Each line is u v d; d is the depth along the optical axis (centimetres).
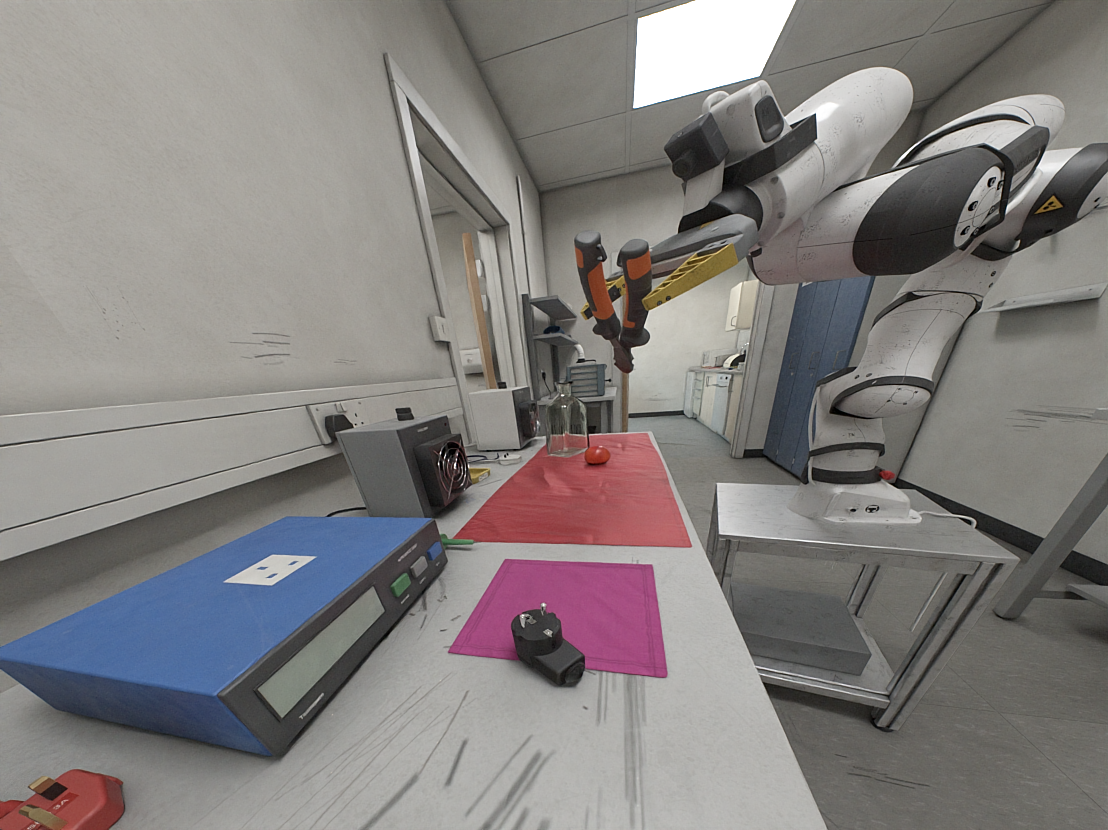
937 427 199.9
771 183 30.1
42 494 34.8
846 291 201.9
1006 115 36.6
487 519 57.0
